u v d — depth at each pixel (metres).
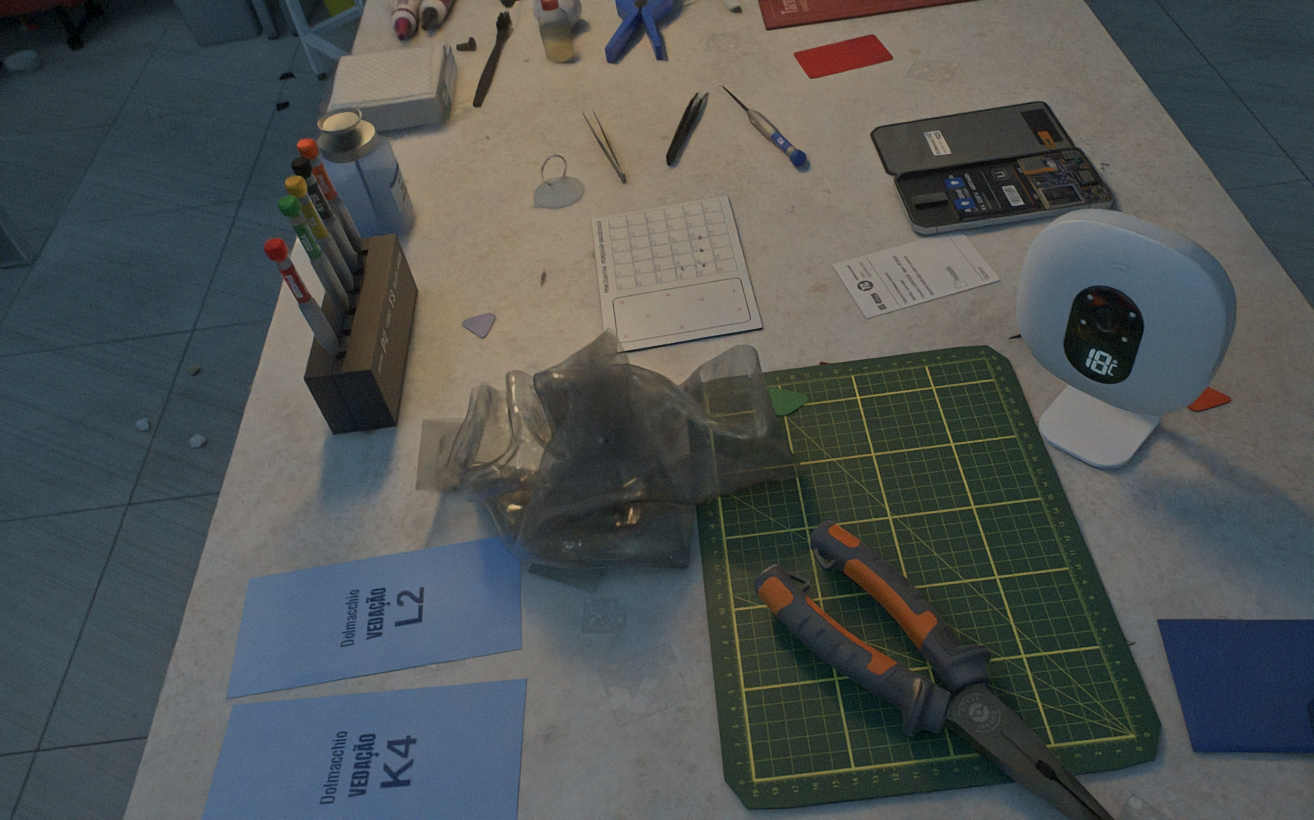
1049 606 0.564
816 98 0.941
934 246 0.781
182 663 0.606
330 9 2.974
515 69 1.041
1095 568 0.577
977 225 0.788
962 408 0.667
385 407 0.703
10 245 2.287
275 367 0.775
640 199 0.867
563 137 0.945
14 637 1.636
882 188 0.839
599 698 0.560
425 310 0.800
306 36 2.662
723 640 0.573
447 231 0.867
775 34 1.029
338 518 0.668
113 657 1.589
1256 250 0.739
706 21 1.064
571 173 0.904
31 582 1.708
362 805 0.534
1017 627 0.558
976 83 0.928
